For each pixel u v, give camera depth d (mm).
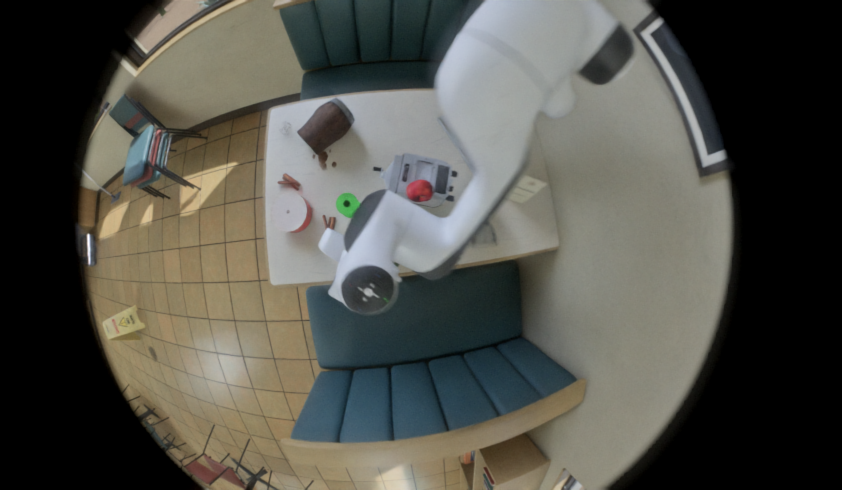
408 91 757
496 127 168
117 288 1069
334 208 691
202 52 691
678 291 249
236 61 896
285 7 608
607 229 515
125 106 472
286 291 1347
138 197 1241
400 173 577
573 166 632
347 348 918
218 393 1171
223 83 1020
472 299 991
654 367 267
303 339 1322
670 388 170
